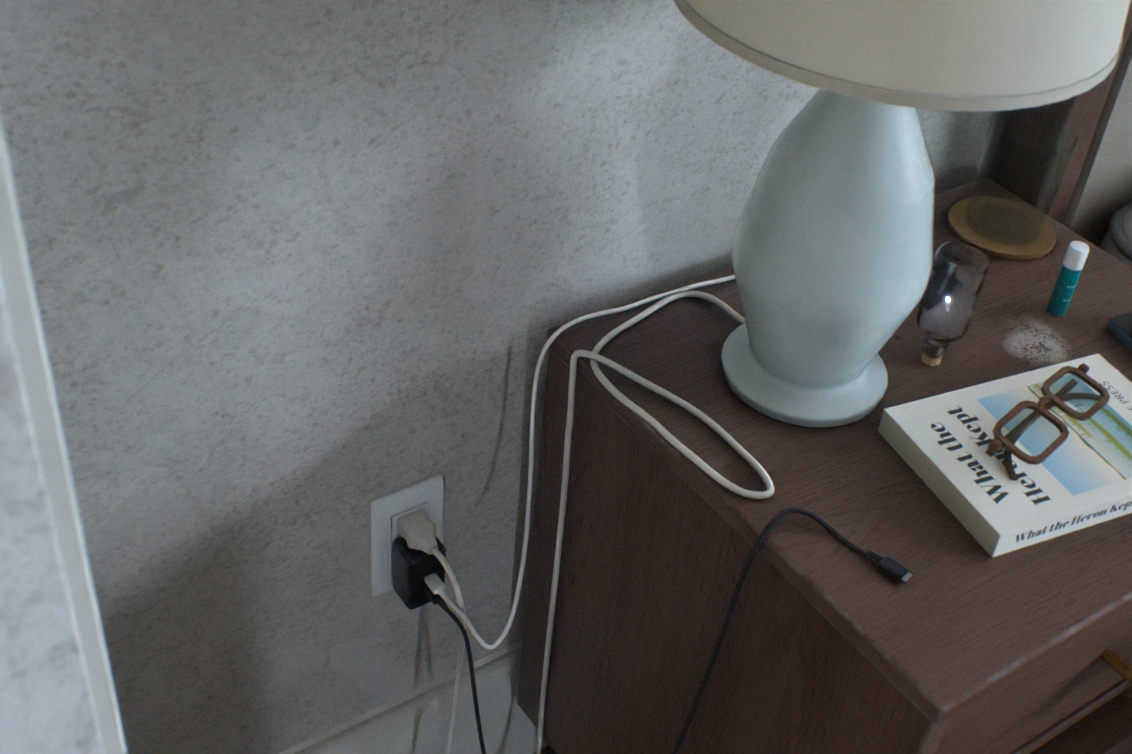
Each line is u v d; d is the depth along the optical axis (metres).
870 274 0.914
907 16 0.728
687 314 1.102
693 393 1.024
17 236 0.407
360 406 1.047
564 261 1.087
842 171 0.889
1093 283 1.185
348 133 0.898
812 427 1.005
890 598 0.878
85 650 0.519
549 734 1.322
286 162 0.883
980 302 1.149
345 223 0.939
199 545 1.032
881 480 0.965
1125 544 0.934
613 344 1.063
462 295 1.043
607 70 0.999
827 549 0.908
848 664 0.883
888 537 0.921
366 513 1.121
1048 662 0.907
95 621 0.513
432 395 1.086
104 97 0.786
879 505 0.945
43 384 0.441
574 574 1.172
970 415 0.997
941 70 0.742
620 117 1.033
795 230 0.913
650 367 1.045
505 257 1.046
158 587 1.032
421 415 1.092
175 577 1.036
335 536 1.115
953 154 1.319
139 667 1.069
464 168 0.973
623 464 1.045
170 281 0.883
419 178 0.954
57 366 0.870
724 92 1.084
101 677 0.532
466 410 1.120
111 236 0.840
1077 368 1.026
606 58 0.991
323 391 1.016
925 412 0.995
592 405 1.057
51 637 0.498
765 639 0.955
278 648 1.153
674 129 1.074
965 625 0.865
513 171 1.001
